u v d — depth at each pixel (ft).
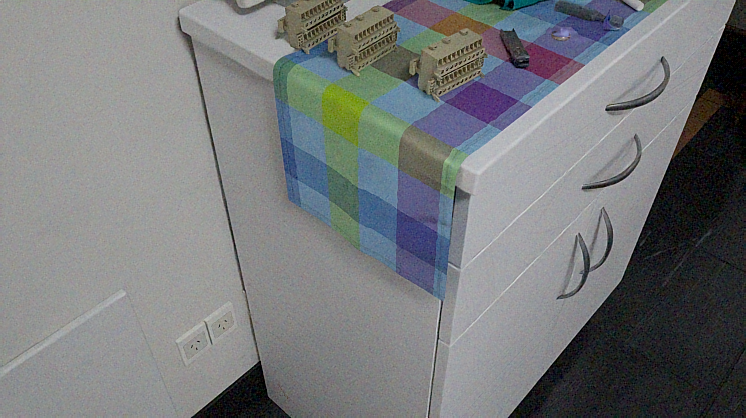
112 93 2.506
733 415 4.382
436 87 2.015
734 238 5.573
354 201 2.242
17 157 2.339
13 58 2.162
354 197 2.229
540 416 4.377
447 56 1.960
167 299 3.311
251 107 2.544
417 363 2.696
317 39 2.249
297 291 3.176
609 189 3.172
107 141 2.592
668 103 3.244
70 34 2.270
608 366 4.658
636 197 3.762
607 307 5.040
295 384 3.938
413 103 2.018
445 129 1.917
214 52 2.520
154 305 3.259
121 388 3.300
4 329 2.650
